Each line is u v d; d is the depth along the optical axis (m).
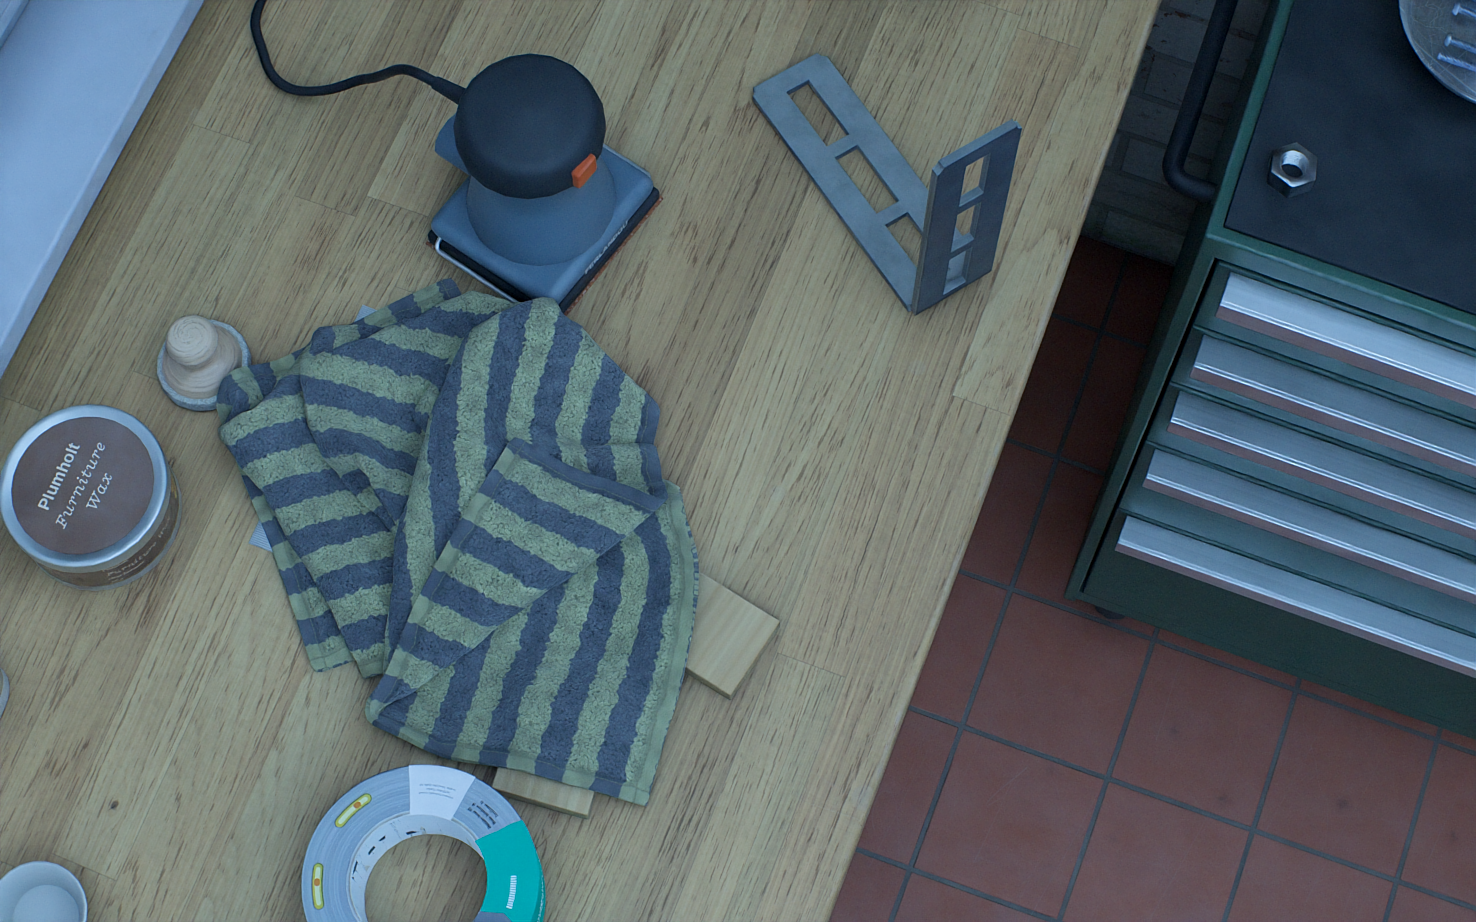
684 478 1.432
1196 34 2.073
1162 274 2.458
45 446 1.394
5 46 1.480
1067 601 2.325
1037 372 2.418
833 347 1.464
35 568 1.415
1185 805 2.247
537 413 1.422
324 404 1.416
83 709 1.381
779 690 1.382
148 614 1.403
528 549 1.367
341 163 1.516
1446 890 2.211
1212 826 2.239
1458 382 1.540
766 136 1.520
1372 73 1.581
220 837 1.352
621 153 1.516
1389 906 2.206
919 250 1.488
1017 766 2.264
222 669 1.390
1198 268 1.582
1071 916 2.208
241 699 1.383
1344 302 1.548
